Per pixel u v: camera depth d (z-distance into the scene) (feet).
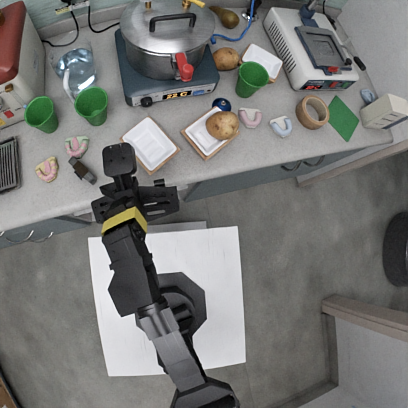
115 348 2.398
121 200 1.346
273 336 5.249
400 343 2.984
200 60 2.175
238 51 2.581
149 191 1.508
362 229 5.786
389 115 2.279
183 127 2.412
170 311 1.171
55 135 2.253
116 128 2.333
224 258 2.627
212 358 2.510
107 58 2.389
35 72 1.952
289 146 2.534
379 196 5.965
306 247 5.530
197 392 1.109
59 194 2.211
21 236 3.438
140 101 2.241
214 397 1.112
